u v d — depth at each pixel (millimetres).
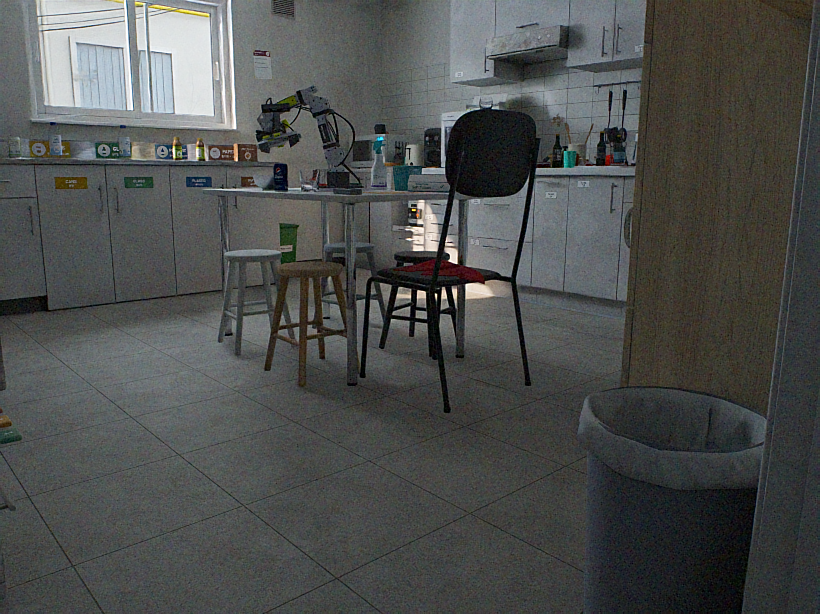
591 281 3814
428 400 2402
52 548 1430
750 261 1040
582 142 4398
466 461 1892
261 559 1401
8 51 3921
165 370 2742
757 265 1033
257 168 4642
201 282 4489
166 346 3123
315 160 5503
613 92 4181
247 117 5034
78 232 3913
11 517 1556
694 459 862
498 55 4314
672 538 904
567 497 1682
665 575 920
